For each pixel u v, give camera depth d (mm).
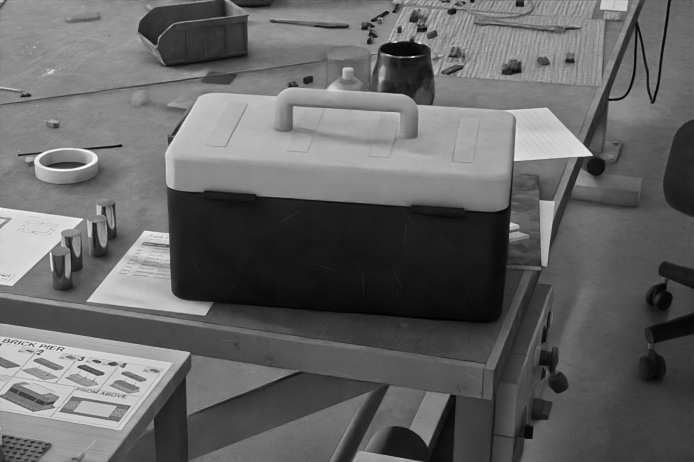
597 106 2546
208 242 1854
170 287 1928
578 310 3636
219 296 1884
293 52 2772
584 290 3730
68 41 2808
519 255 2016
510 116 1932
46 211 2130
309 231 1830
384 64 2454
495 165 1798
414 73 2446
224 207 1831
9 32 2850
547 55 2776
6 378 1720
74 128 2416
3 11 2968
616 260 3884
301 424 3163
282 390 2014
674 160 3270
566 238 3997
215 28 2699
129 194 2188
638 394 3293
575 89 2618
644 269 3840
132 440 1636
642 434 3150
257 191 1816
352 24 2929
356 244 1829
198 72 2665
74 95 2551
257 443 3096
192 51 2697
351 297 1861
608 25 2950
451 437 3128
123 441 1612
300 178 1802
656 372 3337
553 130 2441
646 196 4252
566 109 2530
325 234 1829
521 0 3042
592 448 3099
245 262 1859
